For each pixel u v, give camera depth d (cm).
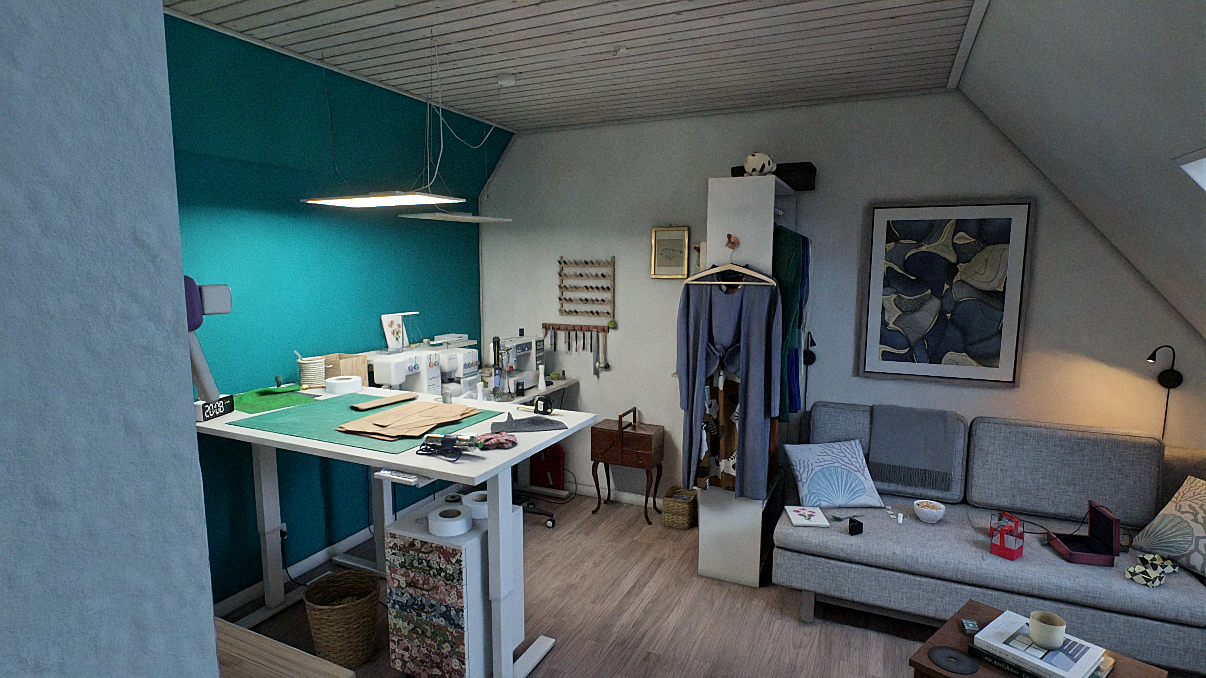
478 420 231.0
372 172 344.7
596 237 404.0
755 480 290.6
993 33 223.8
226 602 282.0
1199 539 235.3
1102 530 247.2
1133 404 293.1
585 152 400.4
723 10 217.6
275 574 282.0
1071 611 230.5
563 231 413.9
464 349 360.7
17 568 13.8
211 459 273.2
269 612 278.8
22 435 13.8
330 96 291.0
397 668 233.5
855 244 337.8
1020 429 287.5
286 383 305.9
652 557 339.0
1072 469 277.9
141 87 15.6
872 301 334.1
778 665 247.7
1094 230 291.9
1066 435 279.6
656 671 244.1
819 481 300.4
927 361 326.0
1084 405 301.5
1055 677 159.2
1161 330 285.4
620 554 342.5
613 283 400.9
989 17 216.4
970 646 174.8
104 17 14.8
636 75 295.5
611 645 260.8
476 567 220.7
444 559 216.7
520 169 422.5
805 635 267.7
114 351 15.4
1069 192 285.1
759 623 276.8
